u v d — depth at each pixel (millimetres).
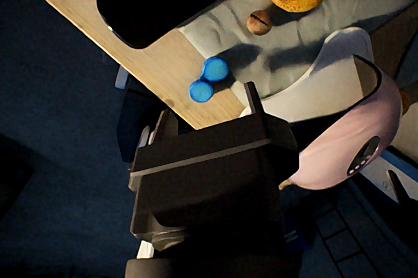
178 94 230
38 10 683
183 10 153
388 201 1482
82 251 2418
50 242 2111
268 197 84
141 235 99
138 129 1021
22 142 1093
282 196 2168
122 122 974
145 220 101
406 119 617
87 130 1150
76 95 983
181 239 83
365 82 233
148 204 107
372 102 175
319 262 2104
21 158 1175
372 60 224
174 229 83
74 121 1087
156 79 213
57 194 1501
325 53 207
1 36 716
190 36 185
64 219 1784
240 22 183
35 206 1566
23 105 937
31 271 2733
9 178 1277
